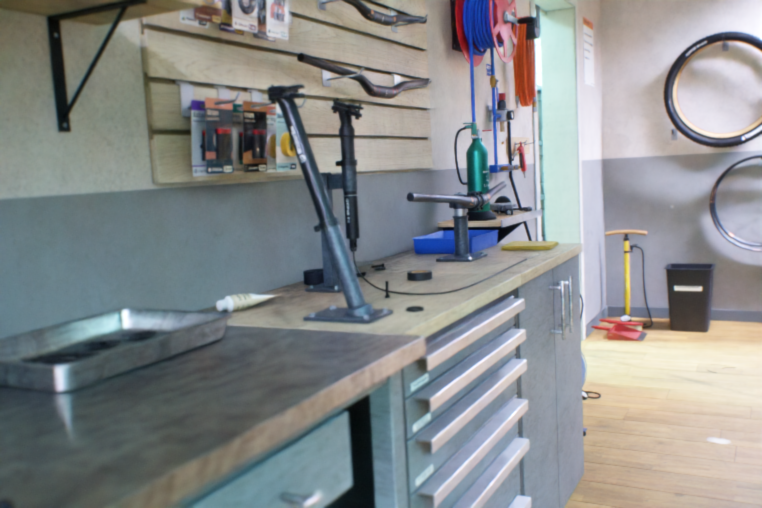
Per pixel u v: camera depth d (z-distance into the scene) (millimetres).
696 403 3545
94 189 1371
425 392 1369
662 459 2918
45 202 1278
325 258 1793
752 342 4604
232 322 1458
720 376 3948
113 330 1338
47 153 1282
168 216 1539
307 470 952
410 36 2515
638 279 5452
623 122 5362
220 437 780
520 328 1916
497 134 3369
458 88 2949
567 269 2352
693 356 4362
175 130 1548
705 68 5079
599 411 3508
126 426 832
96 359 996
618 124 5379
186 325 1300
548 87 4758
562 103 4731
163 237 1526
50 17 1274
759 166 5007
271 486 884
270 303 1650
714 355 4359
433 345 1403
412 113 2532
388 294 1641
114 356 1035
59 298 1305
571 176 4763
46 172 1280
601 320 5140
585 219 4956
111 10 1259
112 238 1409
